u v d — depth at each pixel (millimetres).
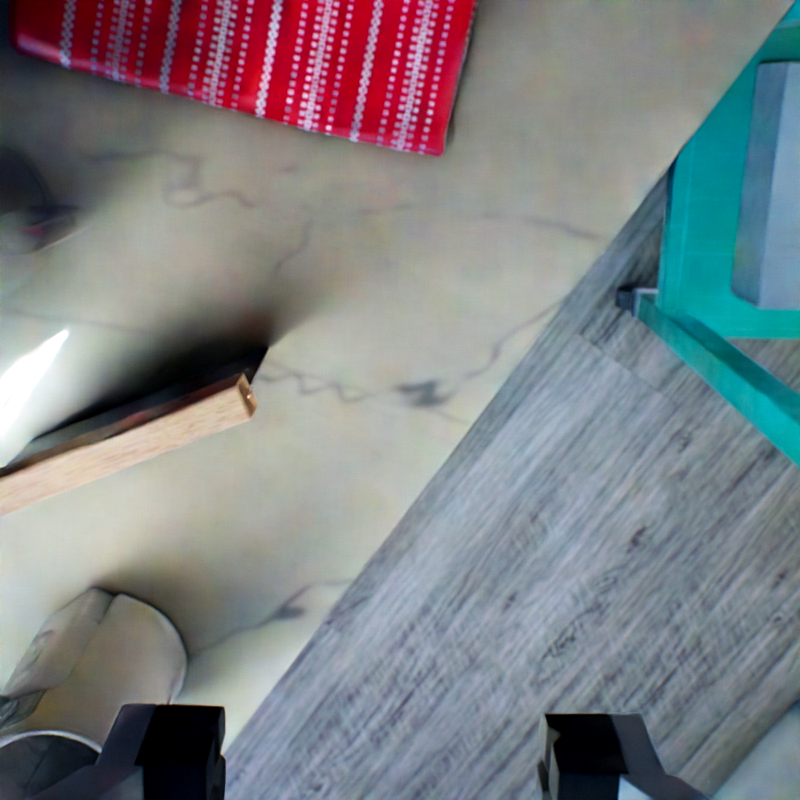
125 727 153
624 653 1681
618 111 594
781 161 1175
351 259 613
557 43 584
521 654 1679
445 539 1629
